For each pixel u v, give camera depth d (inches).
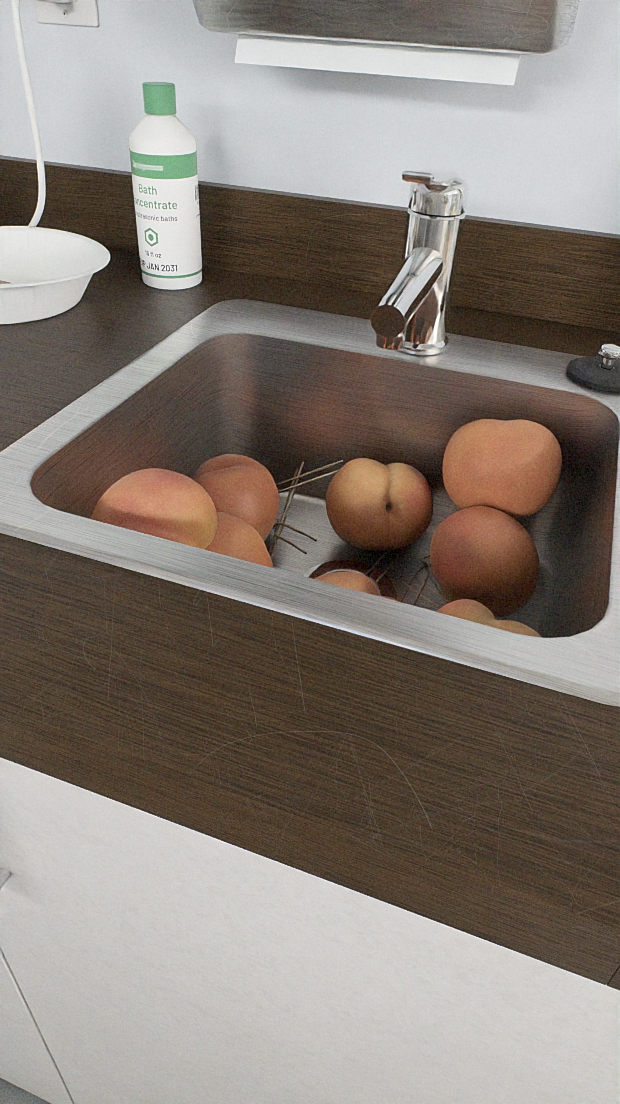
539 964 12.50
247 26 22.63
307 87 26.44
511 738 11.86
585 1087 14.45
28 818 16.44
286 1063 19.63
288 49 23.24
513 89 24.33
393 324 19.73
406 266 21.26
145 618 13.73
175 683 12.49
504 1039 14.50
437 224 21.72
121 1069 25.85
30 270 28.65
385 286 28.76
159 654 13.01
